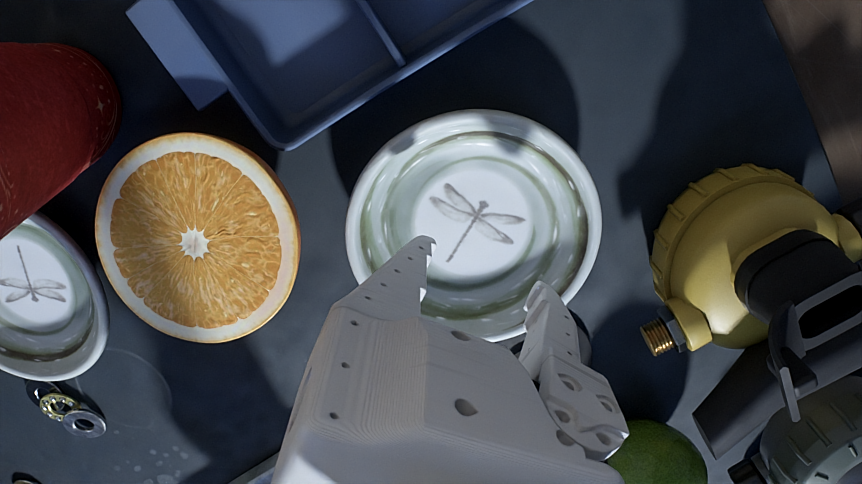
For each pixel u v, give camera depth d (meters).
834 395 0.215
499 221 0.211
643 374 0.256
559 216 0.207
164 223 0.181
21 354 0.235
